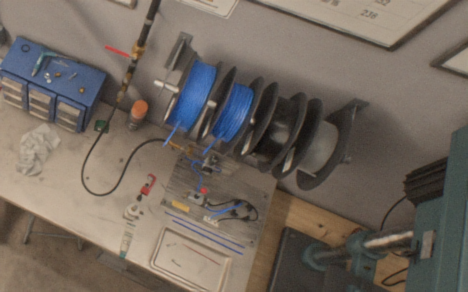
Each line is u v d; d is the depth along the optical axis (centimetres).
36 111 197.4
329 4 110.7
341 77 129.2
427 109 124.4
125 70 177.7
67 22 168.9
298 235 186.5
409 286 117.7
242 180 191.1
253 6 122.6
